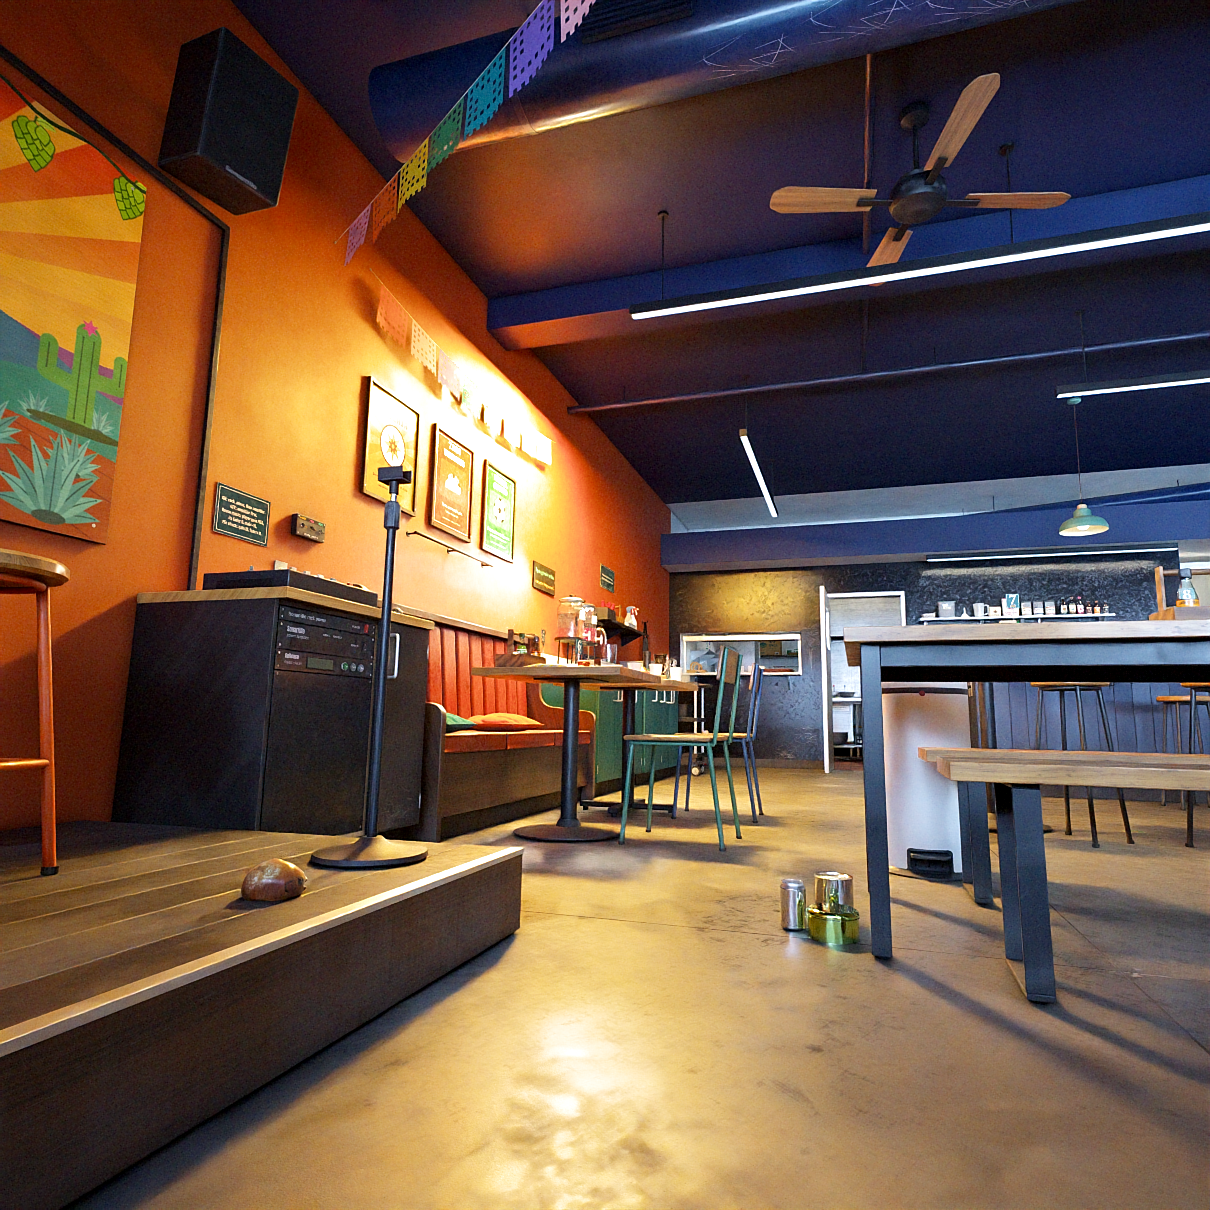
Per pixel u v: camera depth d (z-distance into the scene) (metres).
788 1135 0.976
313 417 3.378
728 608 9.540
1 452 2.127
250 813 2.263
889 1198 0.853
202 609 2.434
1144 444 7.494
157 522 2.608
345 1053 1.193
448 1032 1.276
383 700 1.782
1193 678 2.194
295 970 1.134
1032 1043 1.276
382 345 3.897
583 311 4.834
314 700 2.507
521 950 1.730
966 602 8.728
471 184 3.993
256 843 1.932
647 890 2.361
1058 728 5.966
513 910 1.841
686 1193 0.854
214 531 2.836
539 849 3.079
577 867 2.713
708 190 4.008
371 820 1.737
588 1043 1.239
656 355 5.801
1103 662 1.671
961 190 3.991
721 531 9.232
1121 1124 1.025
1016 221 4.119
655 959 1.679
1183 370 5.956
